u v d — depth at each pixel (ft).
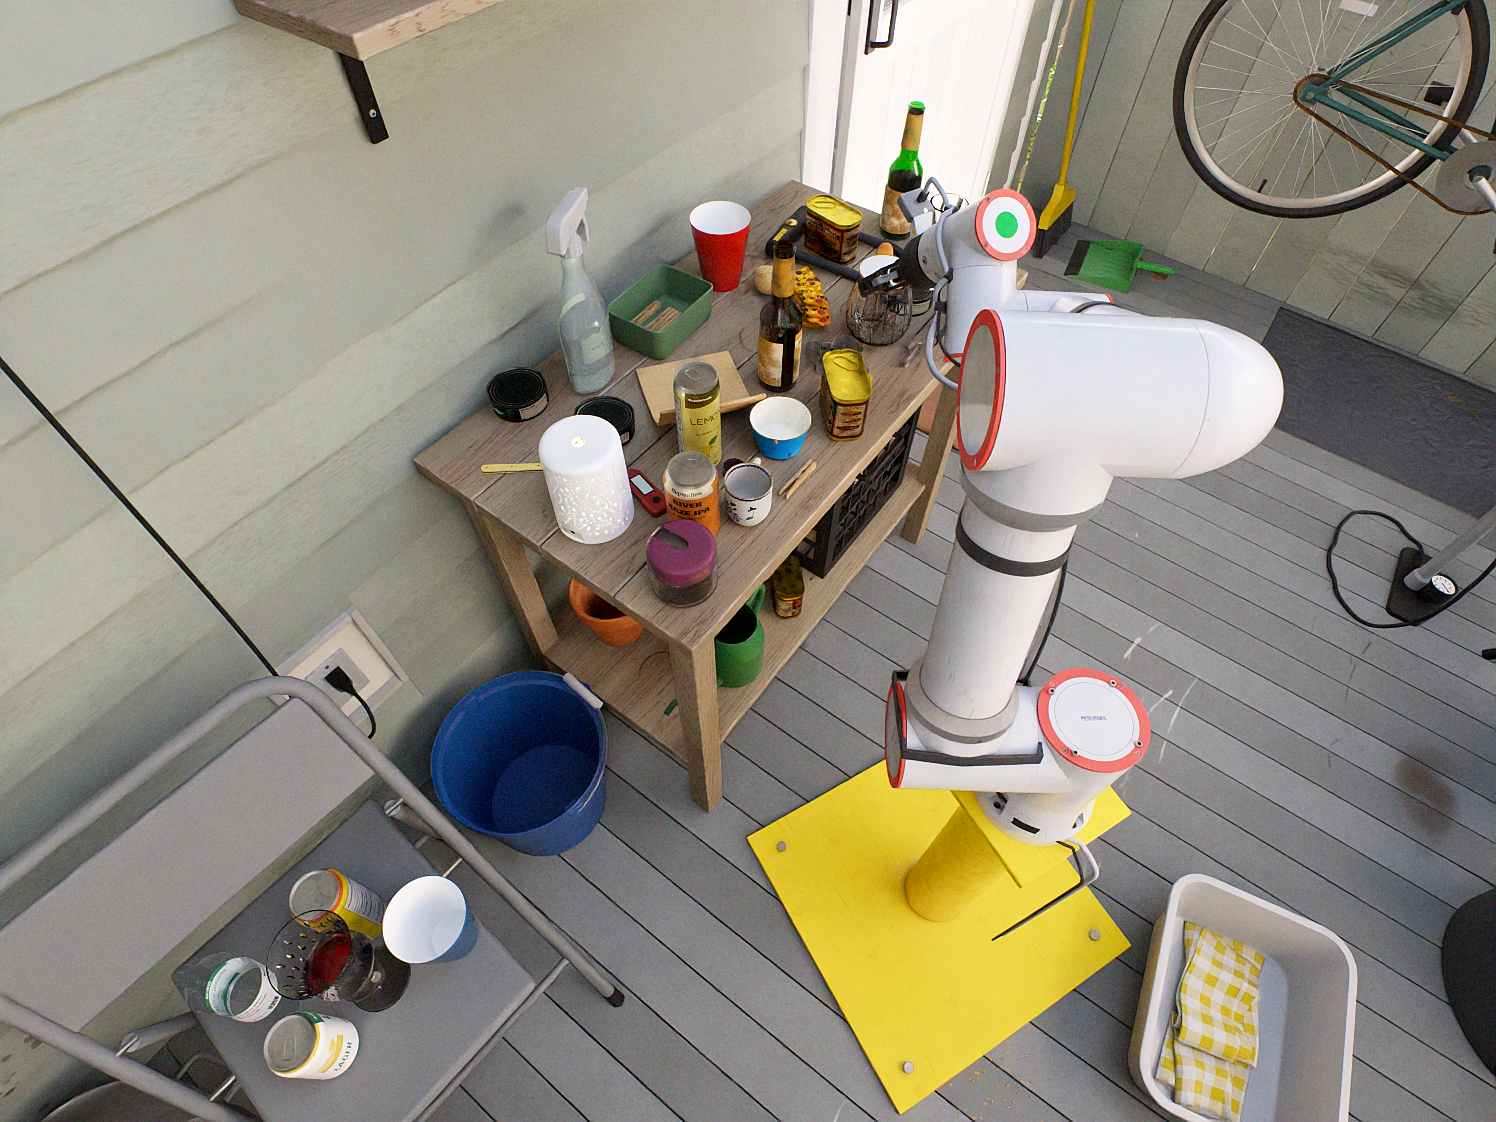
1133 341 1.679
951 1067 4.217
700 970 4.533
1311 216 6.754
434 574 4.151
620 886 4.804
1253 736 5.406
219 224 2.439
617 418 3.536
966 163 7.280
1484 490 6.771
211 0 2.101
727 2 3.786
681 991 4.466
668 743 4.603
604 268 4.075
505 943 4.603
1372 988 4.464
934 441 5.441
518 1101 4.138
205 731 2.635
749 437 3.628
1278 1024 4.355
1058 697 2.659
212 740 3.458
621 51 3.412
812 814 5.036
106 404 2.428
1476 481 6.838
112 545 2.660
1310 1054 4.069
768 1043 4.317
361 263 2.924
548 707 4.947
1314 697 5.583
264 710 3.625
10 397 2.184
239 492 2.963
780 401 3.549
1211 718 5.485
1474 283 7.147
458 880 4.810
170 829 2.633
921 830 4.980
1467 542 5.593
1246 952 4.568
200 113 2.233
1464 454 7.039
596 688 4.806
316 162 2.595
